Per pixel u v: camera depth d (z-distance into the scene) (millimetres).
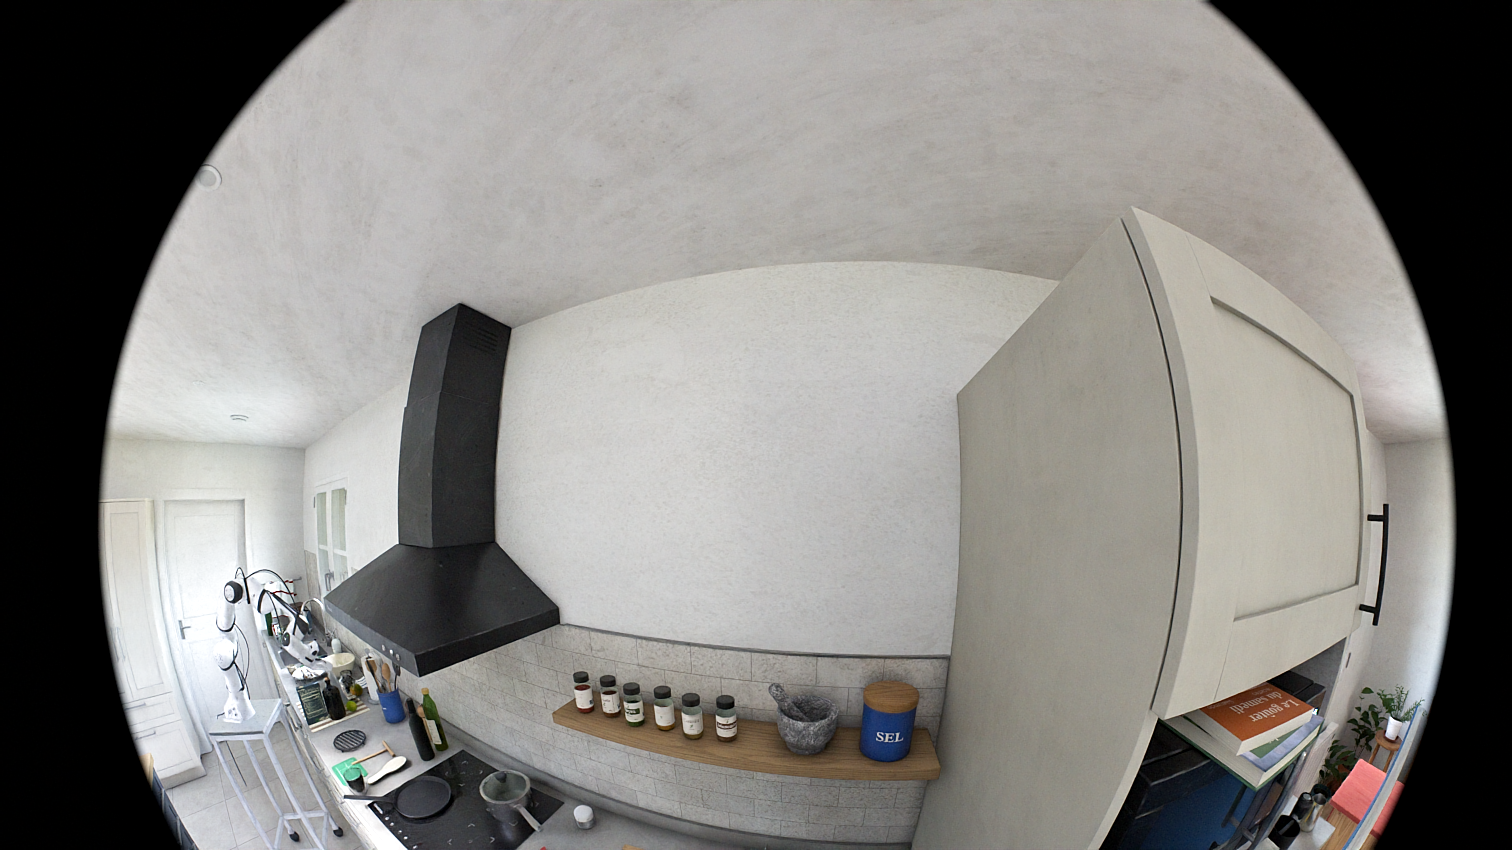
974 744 529
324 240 234
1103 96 145
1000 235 563
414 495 736
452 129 208
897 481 764
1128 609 221
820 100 313
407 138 171
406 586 611
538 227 530
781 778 828
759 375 806
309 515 1510
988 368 535
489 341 848
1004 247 599
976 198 474
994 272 694
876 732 651
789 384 796
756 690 828
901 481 763
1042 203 429
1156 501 192
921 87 260
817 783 812
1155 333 165
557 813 857
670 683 867
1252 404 131
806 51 223
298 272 246
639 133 356
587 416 890
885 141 383
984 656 552
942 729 729
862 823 795
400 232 363
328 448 1358
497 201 414
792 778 823
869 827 792
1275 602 129
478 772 920
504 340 908
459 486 811
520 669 967
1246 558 141
